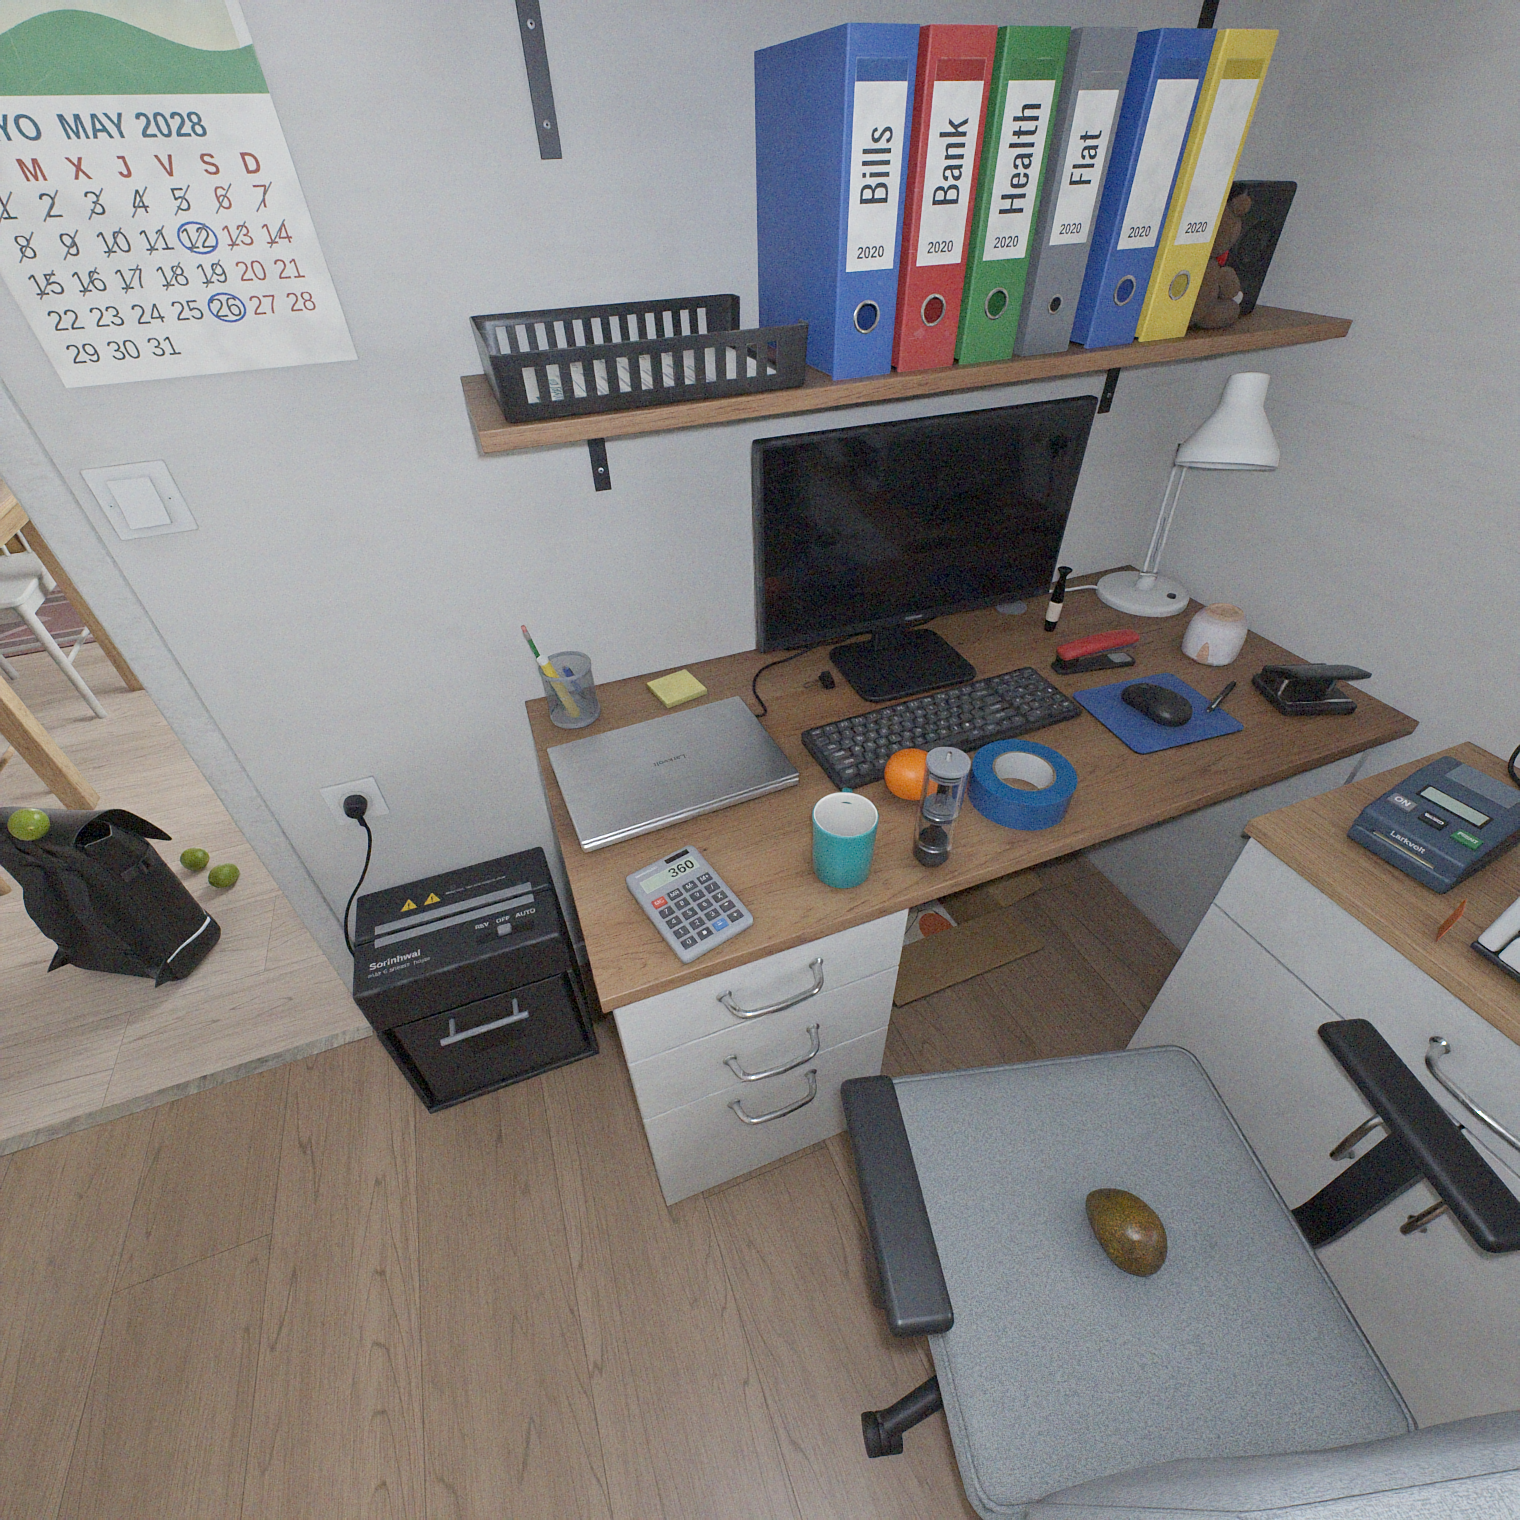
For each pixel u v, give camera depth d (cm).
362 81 75.2
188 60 69.8
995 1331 78.8
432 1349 116.0
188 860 192.8
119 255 75.8
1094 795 102.9
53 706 258.9
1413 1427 73.0
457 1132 141.8
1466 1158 71.9
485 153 81.8
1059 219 84.7
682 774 105.0
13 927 183.2
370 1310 120.1
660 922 86.0
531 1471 104.9
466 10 74.9
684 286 96.7
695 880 90.6
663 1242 126.5
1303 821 98.0
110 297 77.4
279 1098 147.8
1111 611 142.9
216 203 76.1
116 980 170.4
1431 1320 93.4
